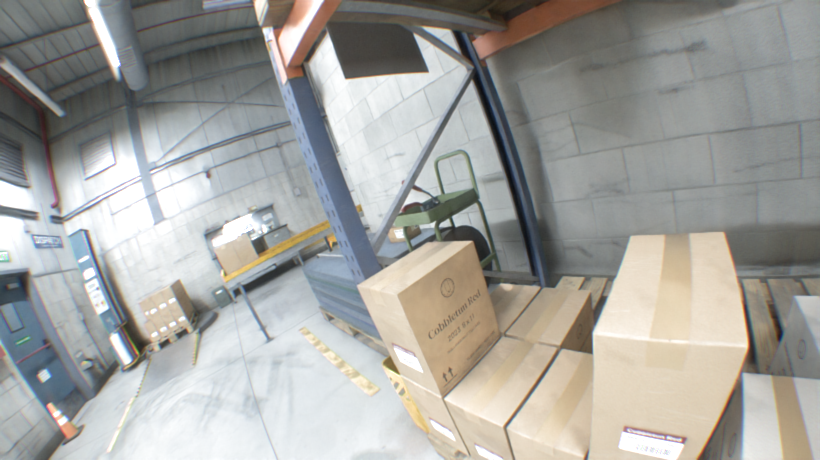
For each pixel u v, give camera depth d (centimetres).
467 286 73.3
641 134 98.6
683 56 67.1
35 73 150.0
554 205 150.0
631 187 112.4
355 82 231.5
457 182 197.9
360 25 96.0
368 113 237.0
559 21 90.0
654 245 36.5
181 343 302.5
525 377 62.0
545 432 44.8
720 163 72.6
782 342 30.6
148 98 374.5
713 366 16.1
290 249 269.5
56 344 166.9
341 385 153.8
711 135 71.9
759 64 42.2
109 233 336.2
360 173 287.3
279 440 116.4
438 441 83.3
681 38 63.9
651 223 110.0
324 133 78.5
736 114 58.8
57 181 250.6
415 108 195.8
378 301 67.8
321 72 264.0
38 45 125.0
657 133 92.3
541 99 128.9
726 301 18.7
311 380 166.8
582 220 140.1
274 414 139.0
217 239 482.8
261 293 451.7
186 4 287.1
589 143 120.5
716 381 15.9
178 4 274.3
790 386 17.3
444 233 157.7
